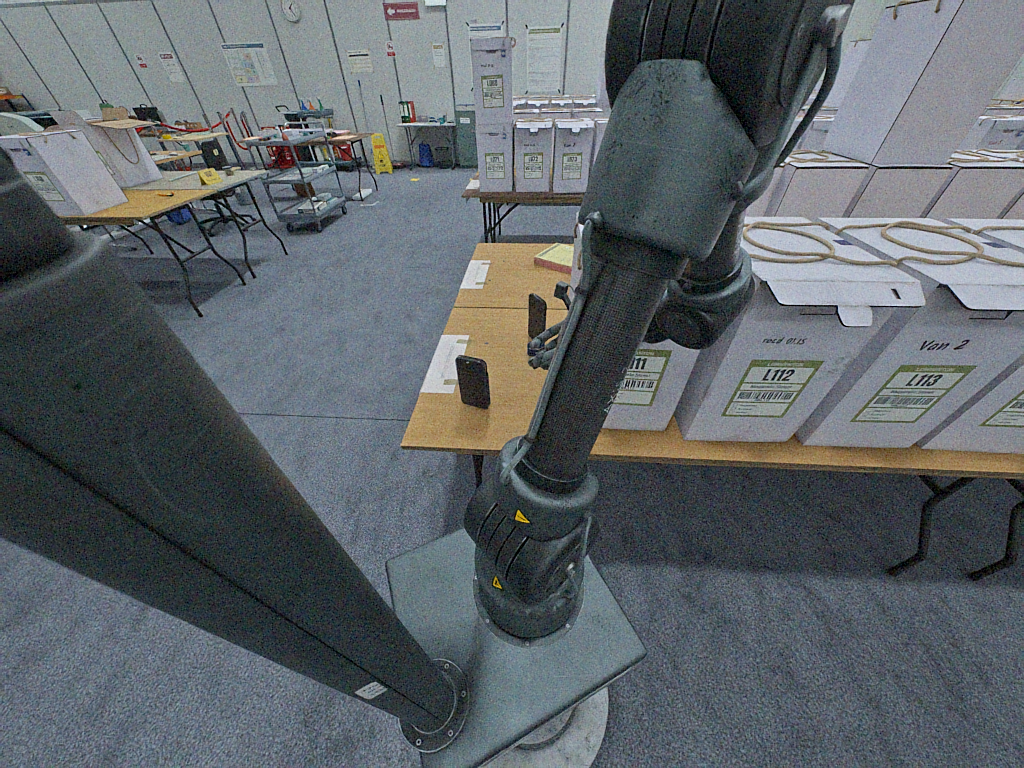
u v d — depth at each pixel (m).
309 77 6.471
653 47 0.197
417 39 6.032
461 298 1.428
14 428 0.062
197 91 6.720
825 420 0.788
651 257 0.236
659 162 0.205
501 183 2.647
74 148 2.196
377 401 2.026
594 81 6.242
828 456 0.823
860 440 0.826
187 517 0.092
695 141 0.196
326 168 4.319
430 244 3.866
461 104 6.456
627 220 0.222
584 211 0.248
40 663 1.133
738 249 0.341
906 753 0.953
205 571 0.102
